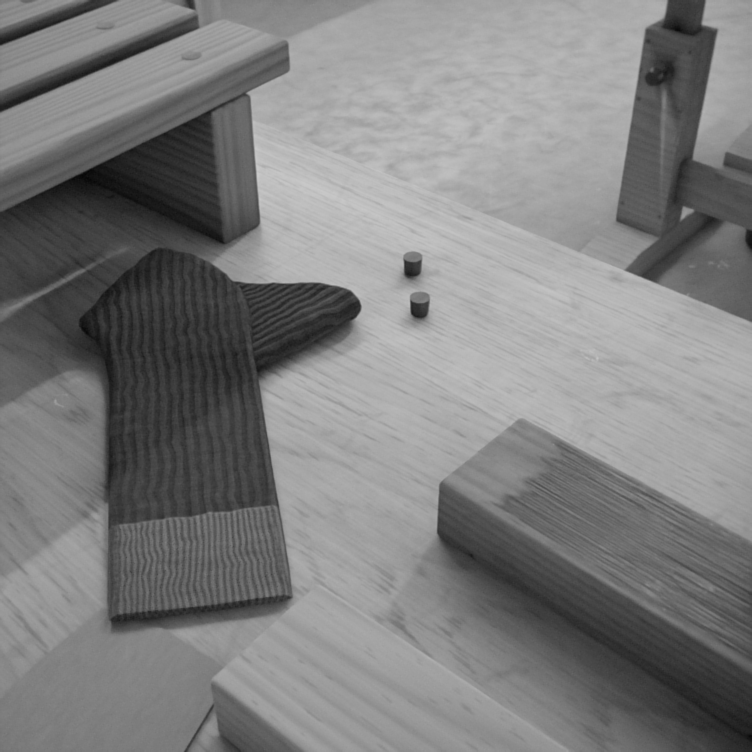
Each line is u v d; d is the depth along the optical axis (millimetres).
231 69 521
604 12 2920
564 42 2772
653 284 526
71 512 421
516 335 498
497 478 387
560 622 371
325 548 401
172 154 559
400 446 443
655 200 1893
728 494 415
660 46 1746
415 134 2404
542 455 395
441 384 473
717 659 326
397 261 550
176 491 422
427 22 2914
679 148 1821
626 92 2528
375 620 374
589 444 439
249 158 555
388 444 444
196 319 502
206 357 483
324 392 472
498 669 357
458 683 321
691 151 1864
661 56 1754
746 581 345
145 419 455
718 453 432
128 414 458
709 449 434
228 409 459
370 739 307
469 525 385
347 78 2651
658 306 511
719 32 2783
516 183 2215
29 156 455
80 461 443
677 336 493
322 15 2984
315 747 306
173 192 576
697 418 449
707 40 1724
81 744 340
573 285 528
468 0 3029
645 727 338
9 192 452
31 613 383
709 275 1931
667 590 343
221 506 414
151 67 523
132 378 477
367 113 2495
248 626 375
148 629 374
